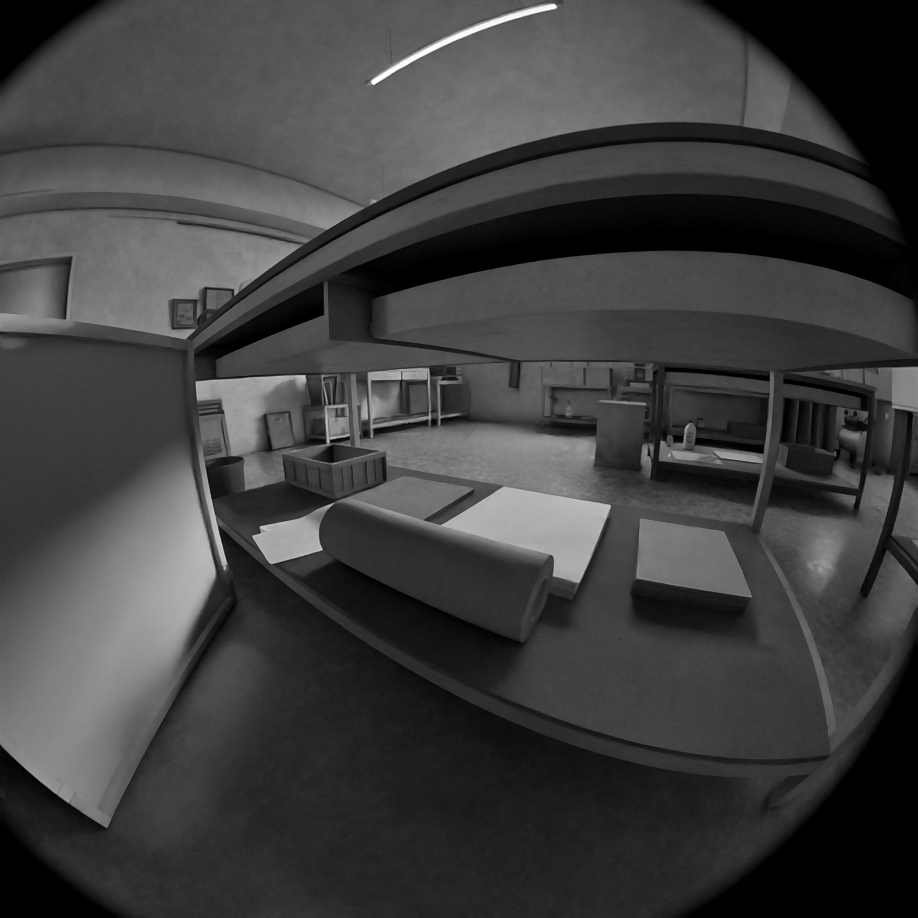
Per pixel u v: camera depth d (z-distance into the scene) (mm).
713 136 88
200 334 892
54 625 243
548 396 4100
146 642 441
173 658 507
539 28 623
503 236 403
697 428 3015
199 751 342
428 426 4641
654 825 145
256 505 1177
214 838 180
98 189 1242
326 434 3382
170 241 2112
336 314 517
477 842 218
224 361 1093
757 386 1205
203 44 566
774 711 141
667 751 197
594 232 345
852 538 454
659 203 226
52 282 1409
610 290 304
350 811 282
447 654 462
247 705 478
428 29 788
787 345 245
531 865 158
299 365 1048
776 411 552
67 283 1529
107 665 322
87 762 171
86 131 779
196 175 1862
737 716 180
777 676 191
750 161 77
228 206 2232
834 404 832
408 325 511
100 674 298
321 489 1271
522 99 1426
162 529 570
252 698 498
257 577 964
